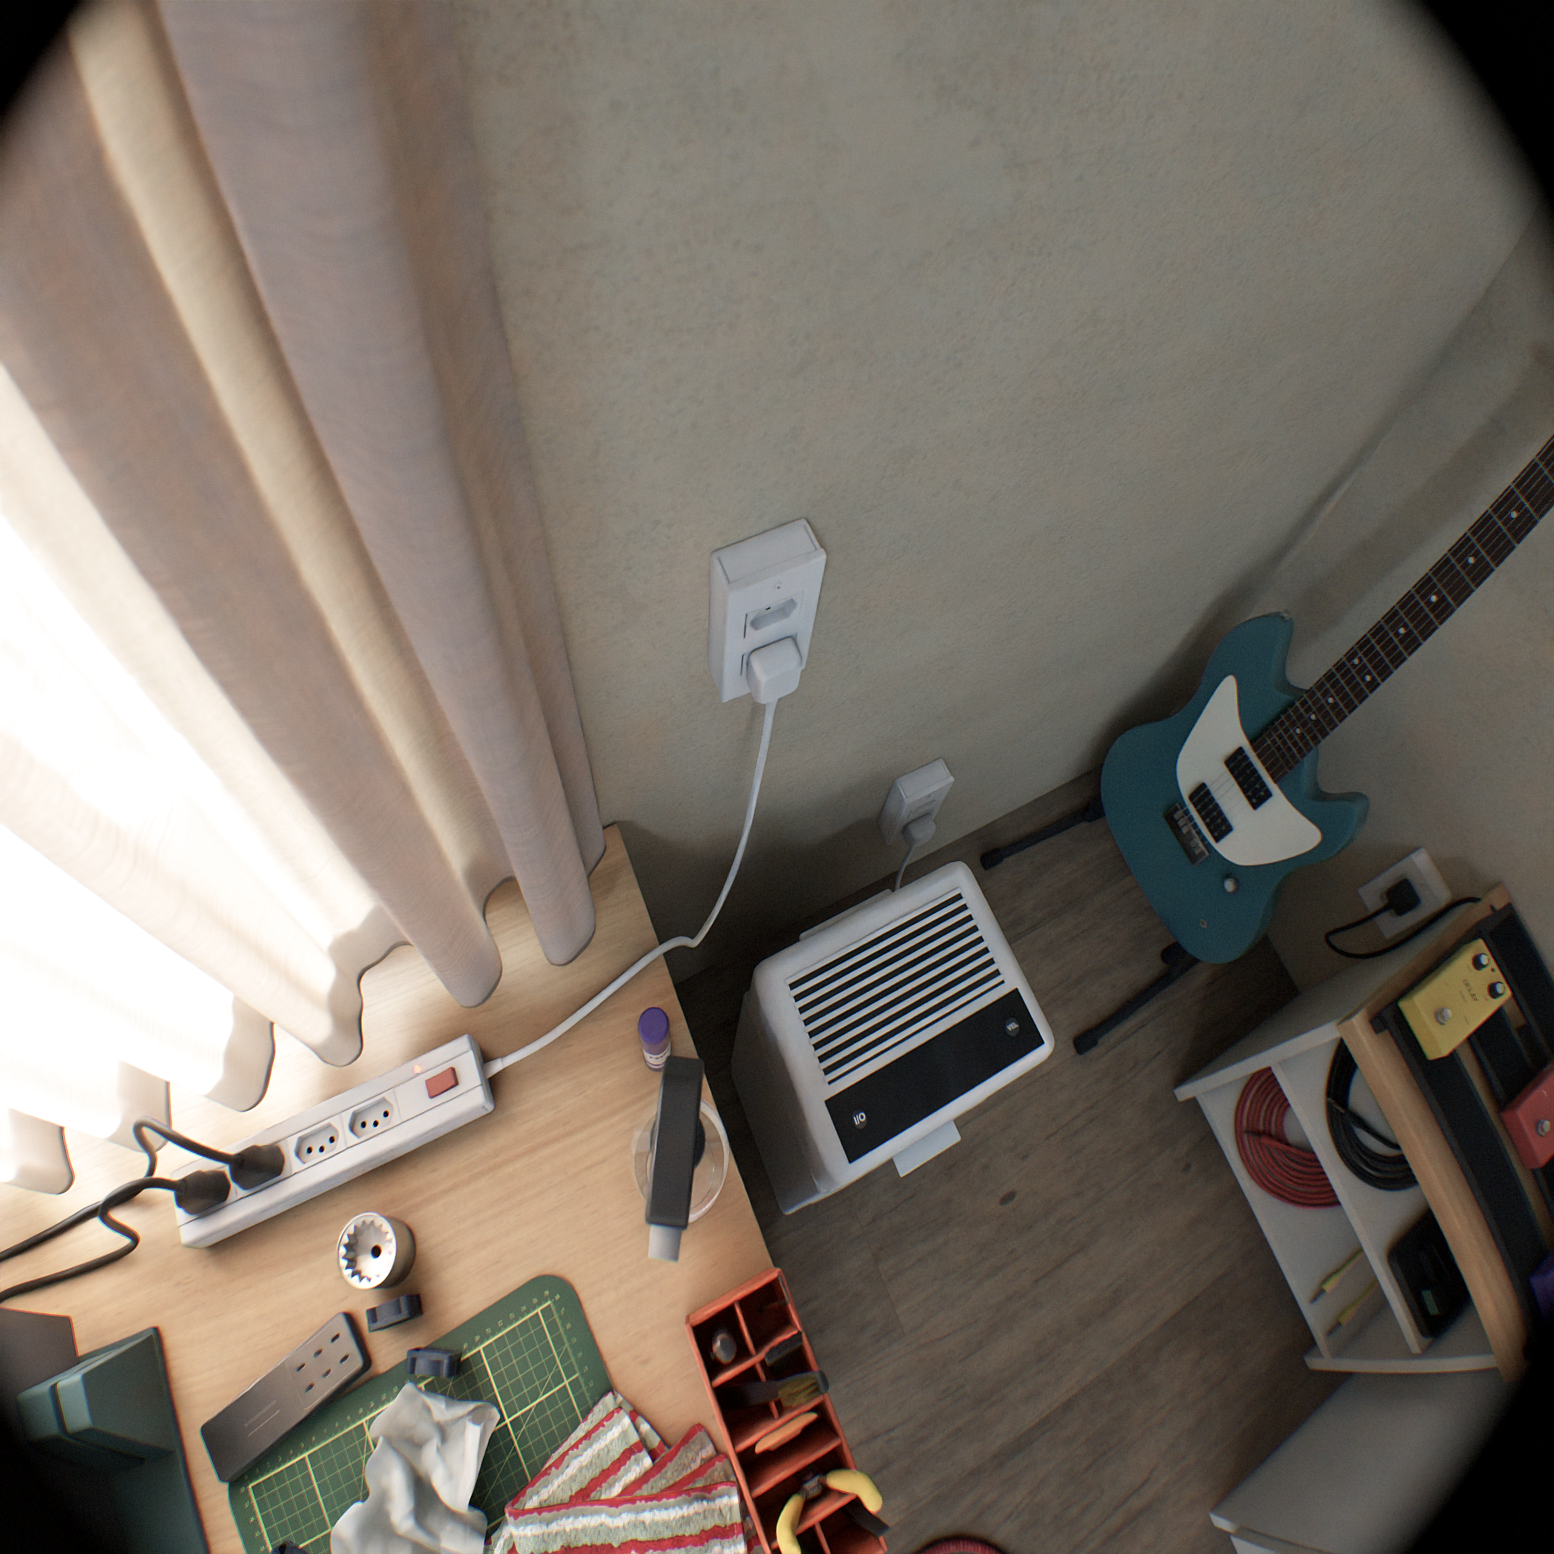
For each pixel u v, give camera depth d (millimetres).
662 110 321
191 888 399
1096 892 1429
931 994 823
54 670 293
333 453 272
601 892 748
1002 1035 811
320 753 350
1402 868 1088
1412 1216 992
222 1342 575
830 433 517
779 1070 836
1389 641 885
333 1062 610
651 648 601
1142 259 521
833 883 1297
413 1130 619
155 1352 554
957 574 730
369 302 212
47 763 291
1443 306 768
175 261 240
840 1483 502
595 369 403
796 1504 501
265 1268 601
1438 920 1062
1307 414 814
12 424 249
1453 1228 798
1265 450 833
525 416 404
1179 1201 1225
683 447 469
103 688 336
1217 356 652
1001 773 1269
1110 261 509
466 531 292
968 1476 1059
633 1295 618
